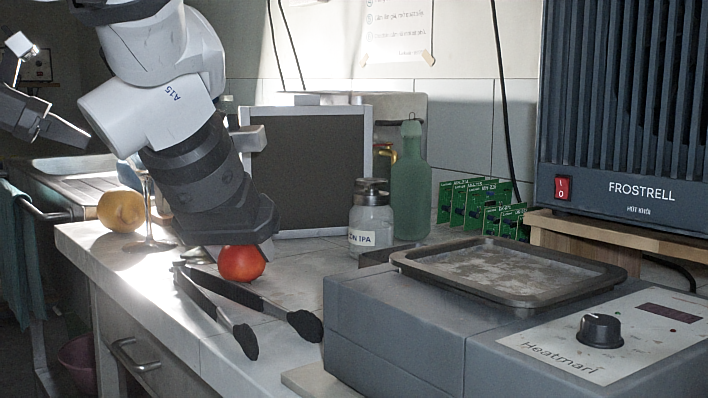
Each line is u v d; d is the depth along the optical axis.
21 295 1.397
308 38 1.523
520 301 0.405
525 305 0.405
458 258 0.533
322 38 1.477
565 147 0.596
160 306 0.698
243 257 0.759
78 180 1.475
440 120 1.196
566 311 0.422
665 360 0.348
